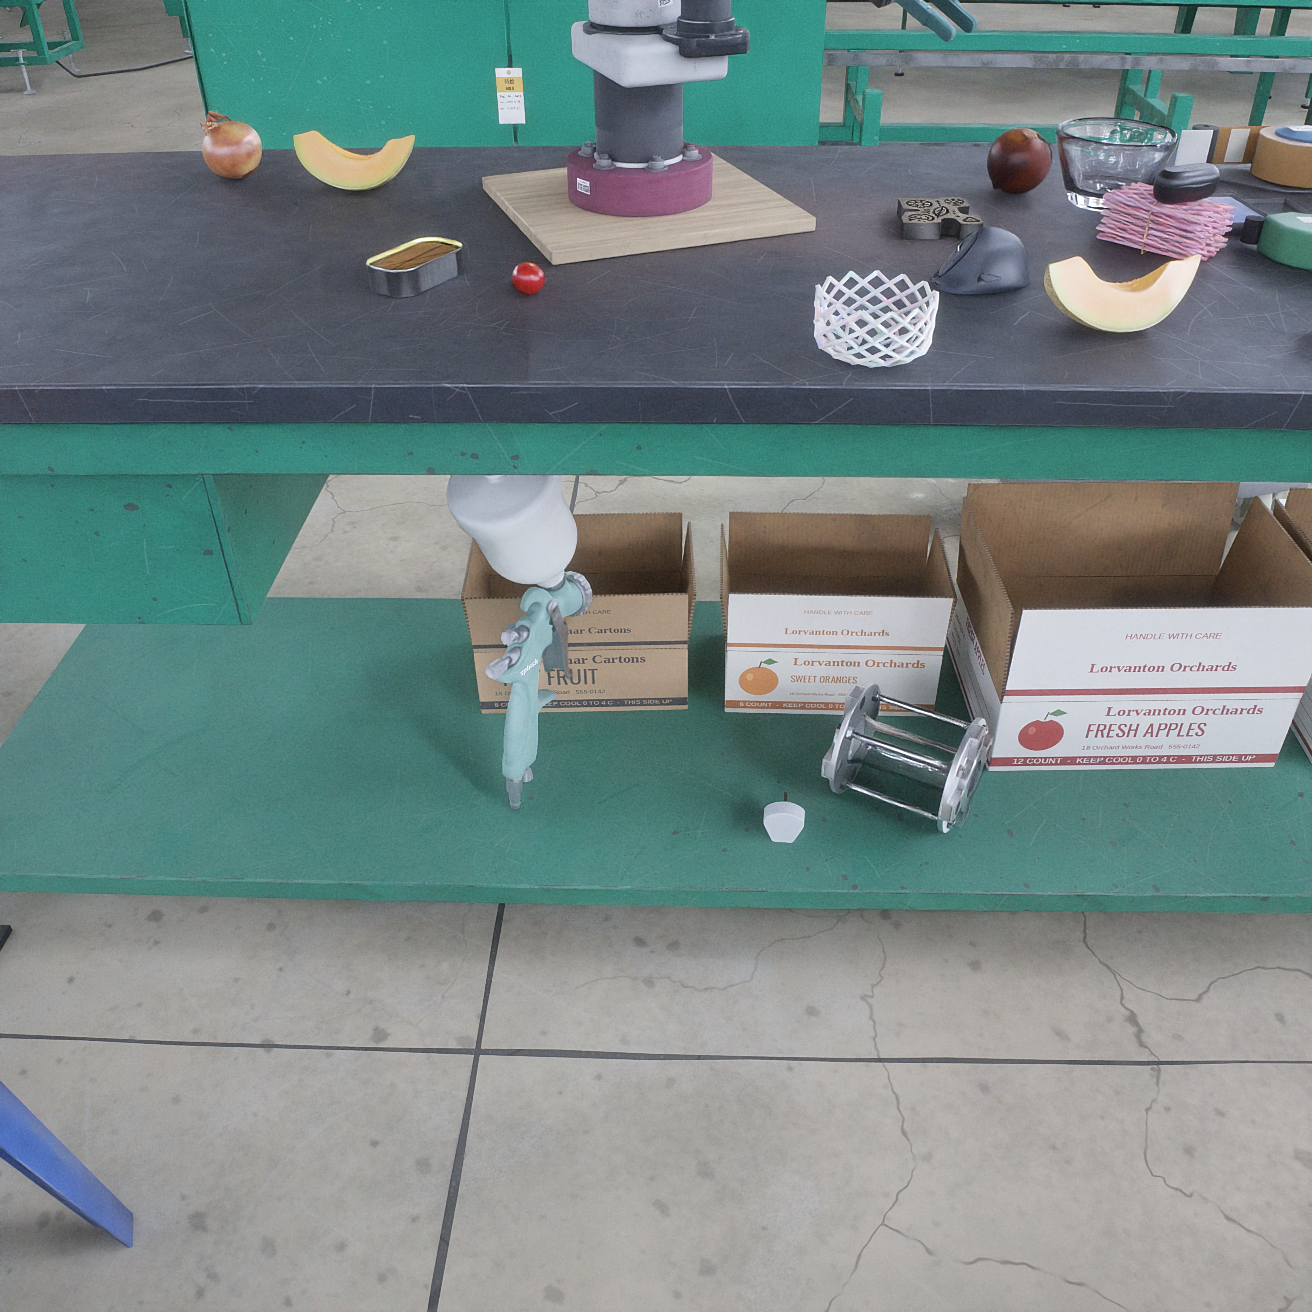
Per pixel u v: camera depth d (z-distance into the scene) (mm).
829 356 1067
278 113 2989
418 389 1034
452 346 1093
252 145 1523
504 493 1333
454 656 1850
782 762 1650
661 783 1619
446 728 1714
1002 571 1790
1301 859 1493
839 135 3379
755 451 1109
